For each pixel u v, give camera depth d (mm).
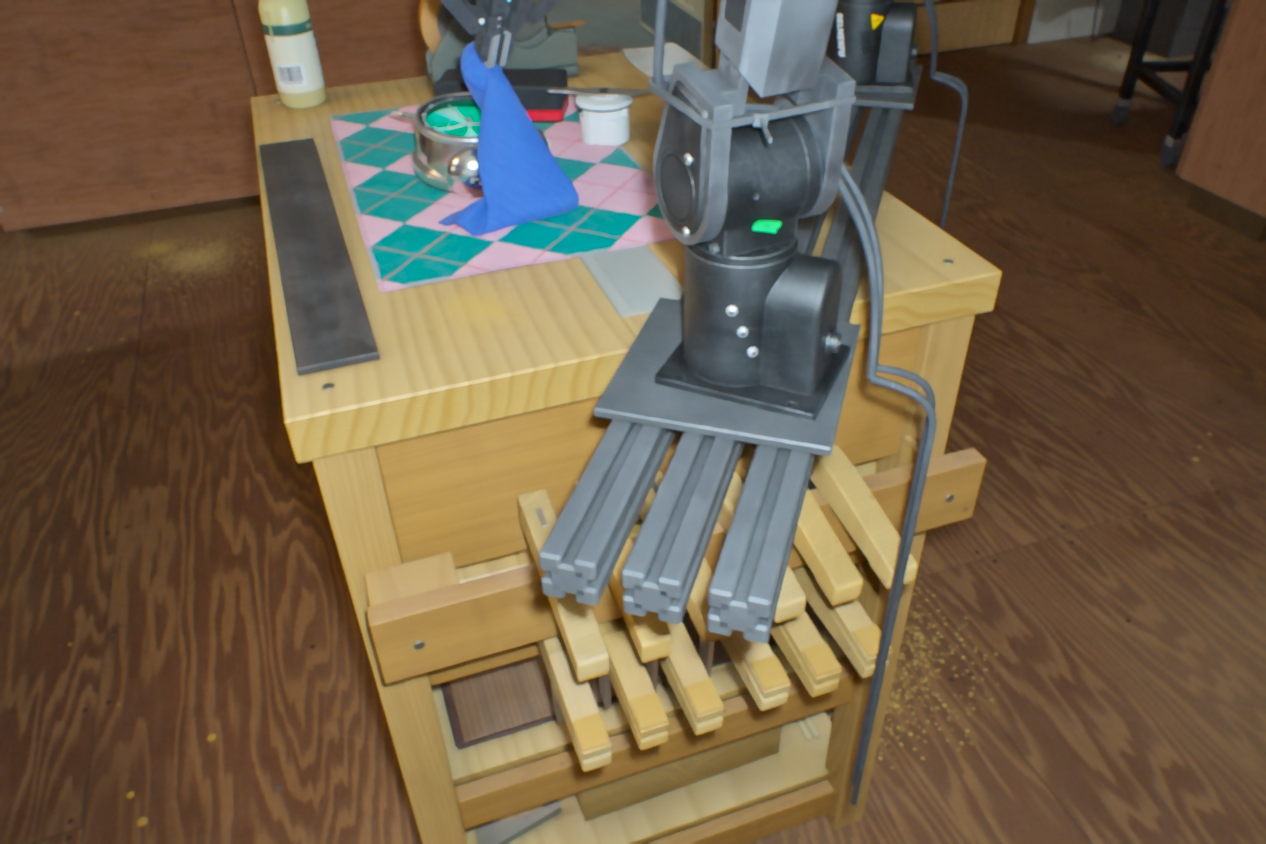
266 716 1386
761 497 498
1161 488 1750
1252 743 1319
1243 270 2412
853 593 678
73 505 1769
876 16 969
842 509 732
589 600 476
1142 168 2950
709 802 1171
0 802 1283
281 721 1378
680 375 571
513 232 827
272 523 1719
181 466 1856
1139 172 2926
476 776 956
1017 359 2104
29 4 2299
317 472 653
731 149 481
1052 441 1868
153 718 1387
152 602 1570
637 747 991
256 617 1539
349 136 1023
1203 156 2628
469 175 849
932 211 2728
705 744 1032
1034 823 1231
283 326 707
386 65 2653
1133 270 2423
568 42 1162
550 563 468
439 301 733
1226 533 1652
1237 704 1371
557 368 661
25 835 1244
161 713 1394
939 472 784
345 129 1041
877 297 541
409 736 840
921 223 828
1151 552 1619
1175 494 1736
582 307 721
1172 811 1241
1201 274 2399
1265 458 1813
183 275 2499
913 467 789
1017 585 1564
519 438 710
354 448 641
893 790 1272
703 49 3719
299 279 753
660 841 1144
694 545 471
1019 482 1771
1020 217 2685
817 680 739
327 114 1086
